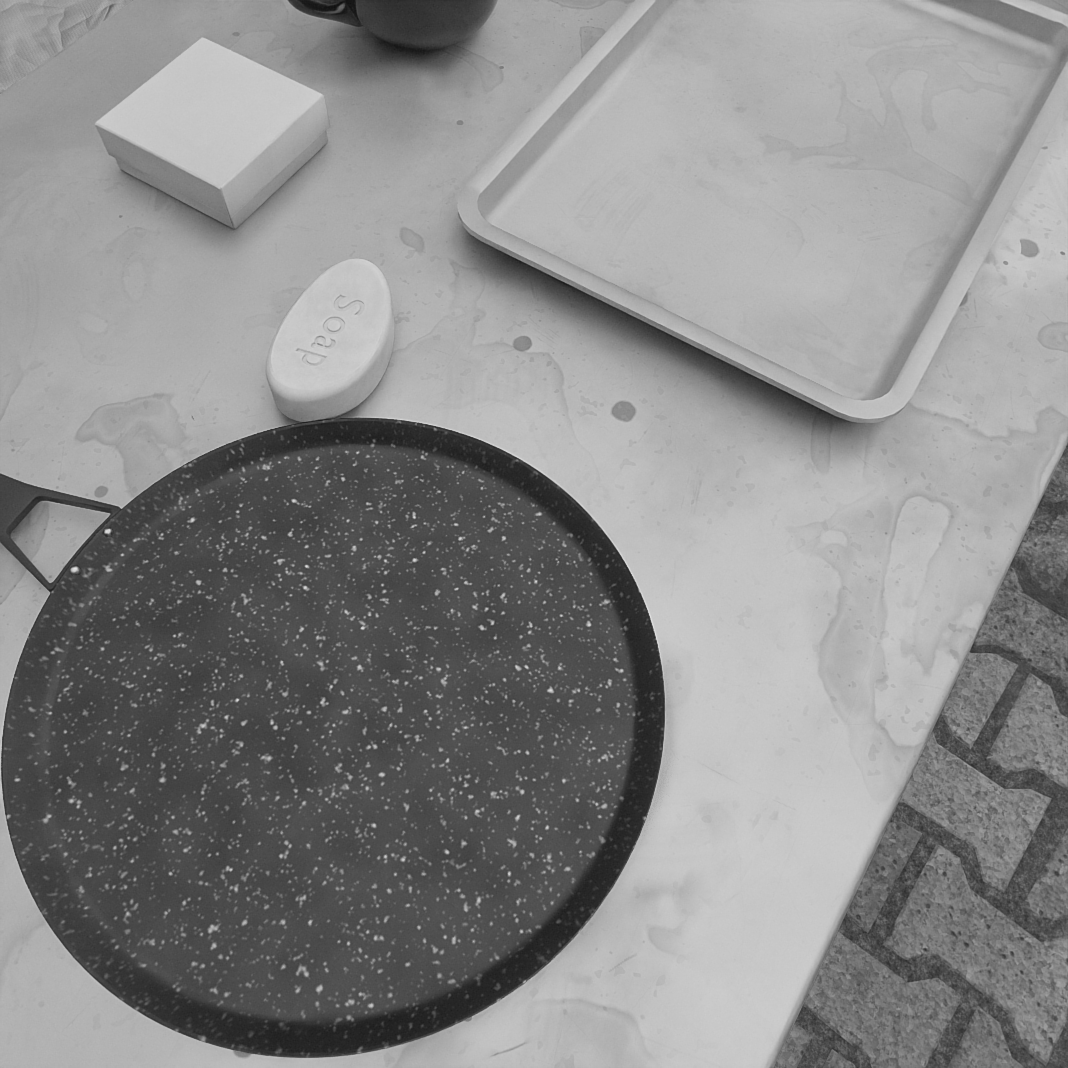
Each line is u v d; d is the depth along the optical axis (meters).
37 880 0.364
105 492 0.456
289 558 0.439
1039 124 0.570
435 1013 0.351
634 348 0.508
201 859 0.377
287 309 0.511
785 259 0.538
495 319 0.513
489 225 0.515
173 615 0.424
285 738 0.401
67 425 0.472
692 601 0.441
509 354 0.503
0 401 0.477
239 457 0.457
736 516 0.463
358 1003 0.356
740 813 0.398
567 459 0.474
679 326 0.488
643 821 0.381
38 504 0.451
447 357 0.500
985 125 0.596
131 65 0.595
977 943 1.127
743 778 0.405
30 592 0.431
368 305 0.480
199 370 0.490
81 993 0.357
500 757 0.400
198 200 0.527
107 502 0.453
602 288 0.498
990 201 0.541
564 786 0.396
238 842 0.381
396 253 0.532
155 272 0.519
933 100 0.605
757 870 0.387
